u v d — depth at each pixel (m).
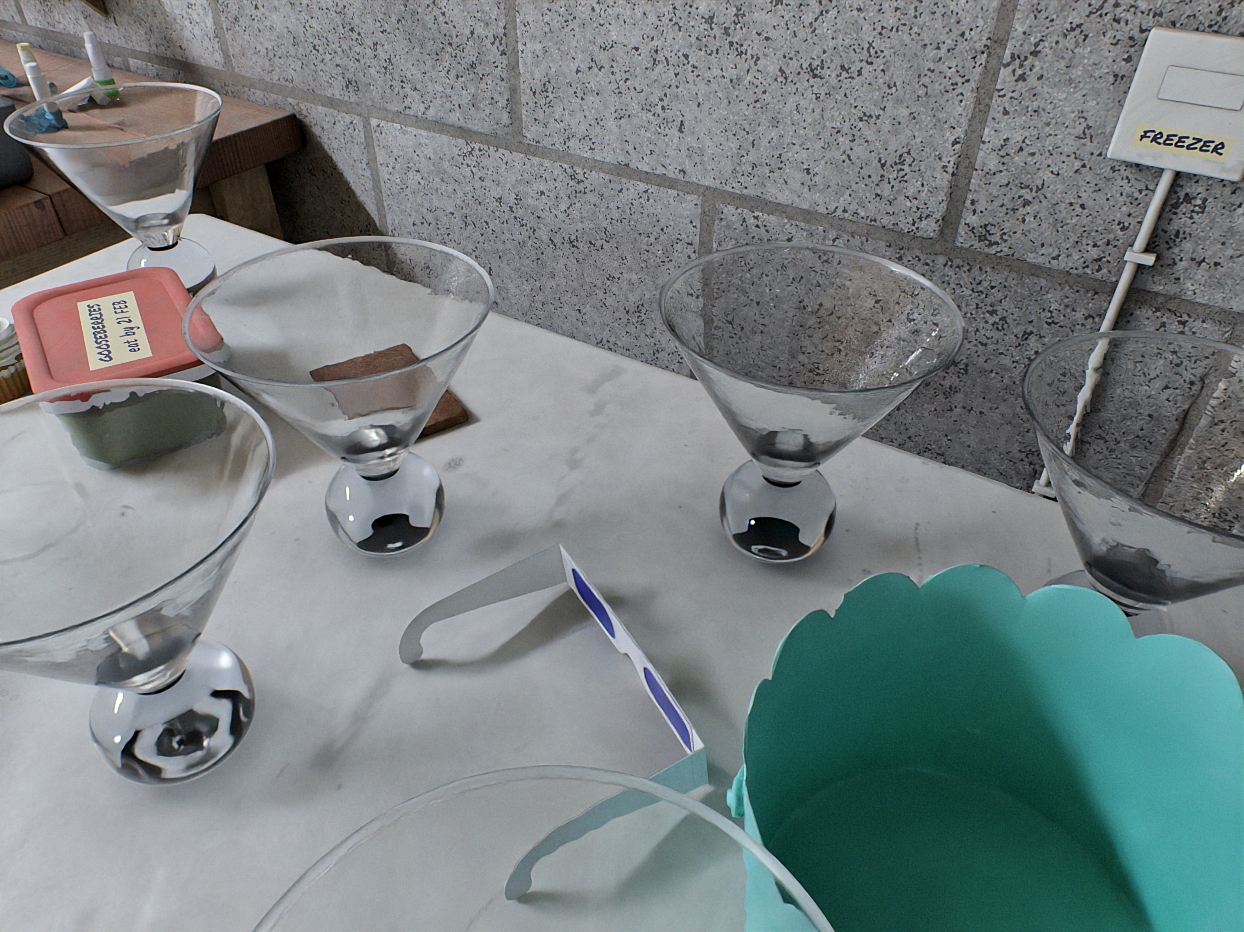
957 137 0.691
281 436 0.613
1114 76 0.614
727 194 0.825
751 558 0.525
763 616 0.489
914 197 0.733
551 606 0.494
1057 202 0.676
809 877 0.374
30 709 0.437
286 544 0.530
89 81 1.044
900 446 0.871
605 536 0.538
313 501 0.560
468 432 0.619
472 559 0.522
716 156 0.809
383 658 0.464
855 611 0.347
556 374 0.678
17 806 0.397
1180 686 0.327
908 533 0.543
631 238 0.910
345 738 0.426
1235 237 0.627
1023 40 0.631
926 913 0.361
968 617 0.361
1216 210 0.624
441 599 0.451
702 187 0.835
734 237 0.844
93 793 0.402
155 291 0.631
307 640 0.473
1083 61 0.619
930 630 0.365
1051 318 0.726
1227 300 0.651
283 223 1.210
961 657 0.373
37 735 0.426
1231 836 0.319
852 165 0.747
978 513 0.558
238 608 0.490
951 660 0.375
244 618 0.484
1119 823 0.366
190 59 1.129
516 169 0.942
